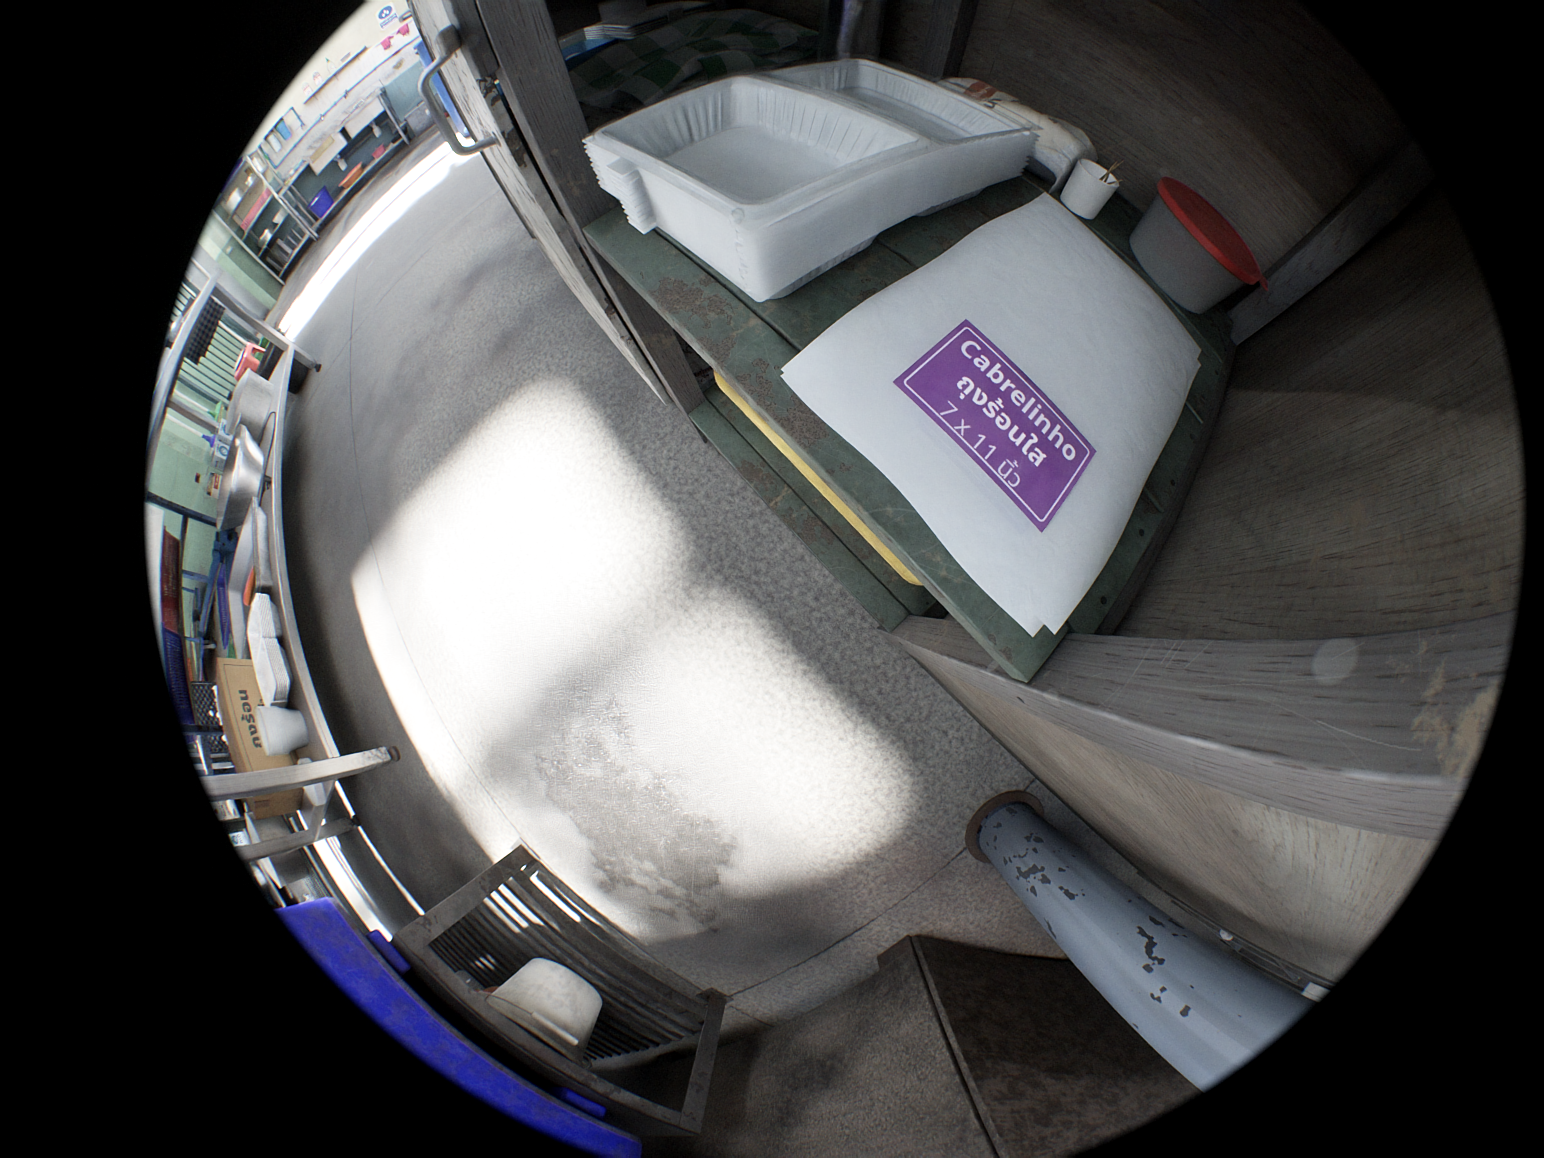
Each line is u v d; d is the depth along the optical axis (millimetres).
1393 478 55
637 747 551
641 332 373
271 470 357
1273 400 180
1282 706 51
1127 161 257
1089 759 192
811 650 613
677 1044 319
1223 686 75
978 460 170
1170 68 129
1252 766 51
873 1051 222
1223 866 106
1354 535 72
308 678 299
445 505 614
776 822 538
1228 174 174
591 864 476
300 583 491
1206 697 79
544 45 83
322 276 809
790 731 580
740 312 210
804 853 525
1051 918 281
